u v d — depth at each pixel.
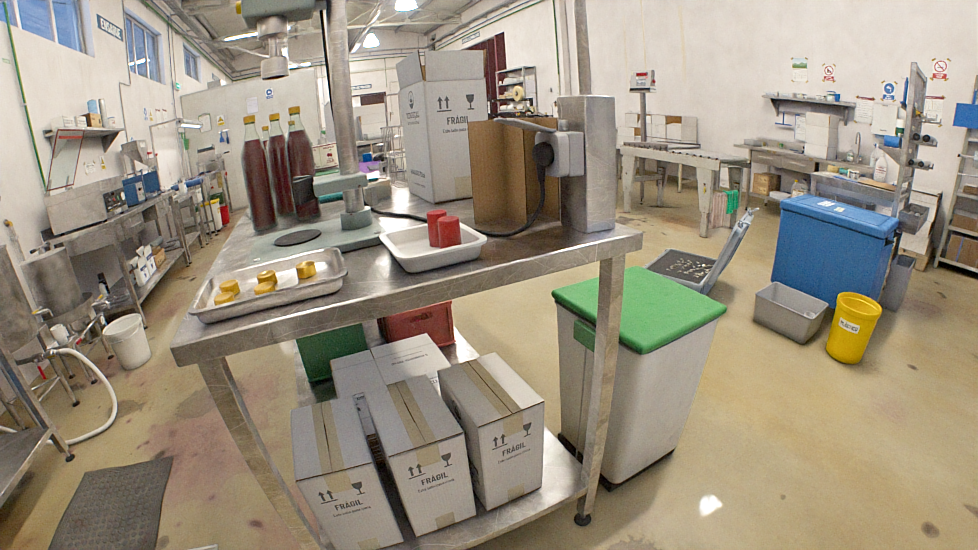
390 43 13.159
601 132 0.647
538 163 0.655
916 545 0.643
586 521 1.040
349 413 0.842
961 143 2.141
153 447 1.276
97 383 1.663
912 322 1.684
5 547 0.686
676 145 3.594
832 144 3.186
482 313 2.355
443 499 0.830
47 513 0.847
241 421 0.503
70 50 2.070
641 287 1.164
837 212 1.690
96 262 2.524
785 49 3.602
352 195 0.753
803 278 1.916
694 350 1.018
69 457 1.105
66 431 1.263
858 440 1.066
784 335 1.810
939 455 0.868
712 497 1.042
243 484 1.174
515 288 2.644
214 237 4.794
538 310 2.344
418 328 1.589
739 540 0.871
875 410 1.171
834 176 1.997
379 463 1.071
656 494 1.103
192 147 5.858
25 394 0.954
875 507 0.801
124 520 0.909
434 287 0.554
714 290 2.401
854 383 1.355
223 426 1.457
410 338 1.510
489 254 0.634
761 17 3.711
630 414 0.992
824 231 1.731
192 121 4.579
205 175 4.632
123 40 3.060
